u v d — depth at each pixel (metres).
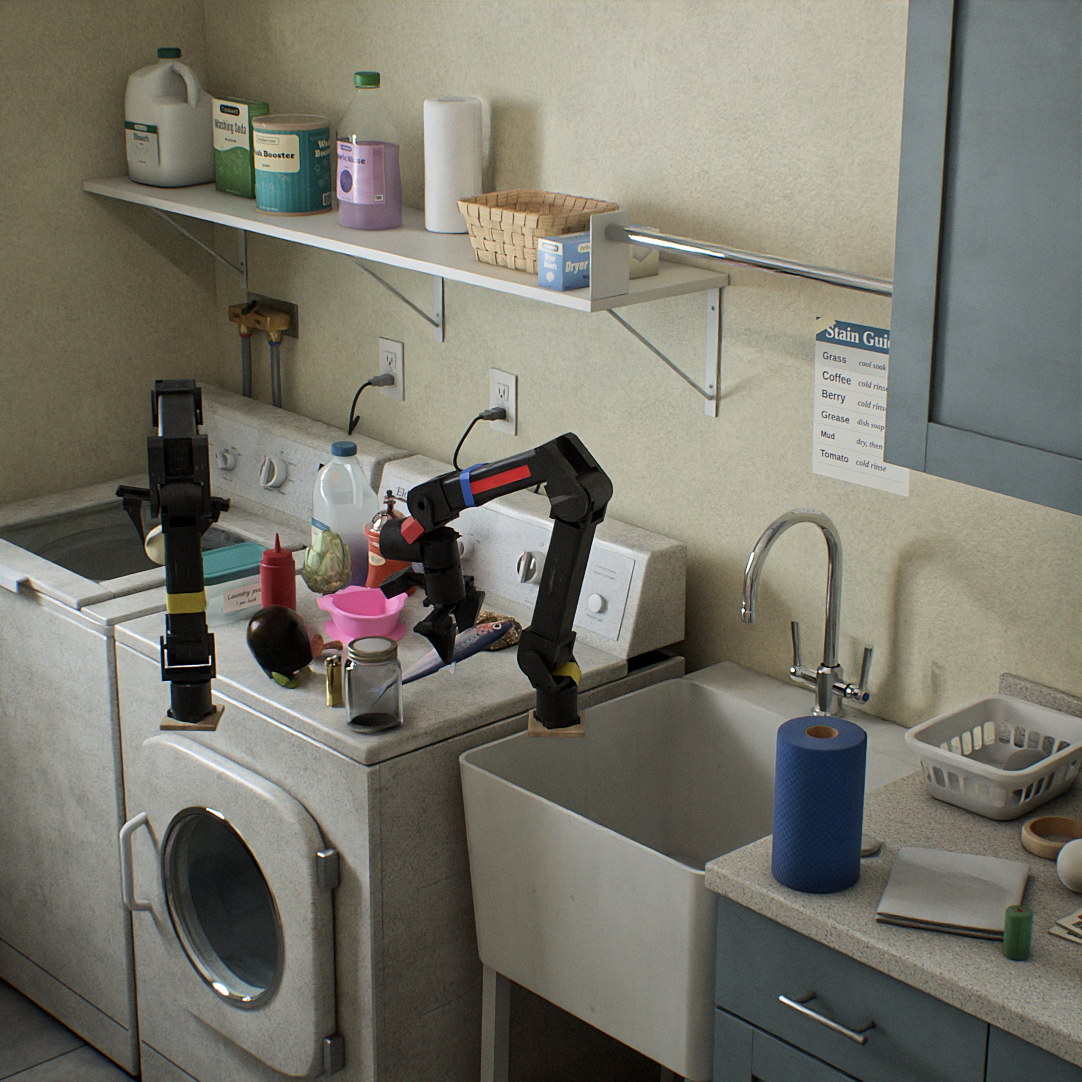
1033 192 2.682
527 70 3.765
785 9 3.318
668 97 3.535
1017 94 2.669
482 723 3.386
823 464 3.454
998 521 3.226
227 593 3.690
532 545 3.743
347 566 3.774
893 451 2.921
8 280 4.275
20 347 4.328
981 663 3.306
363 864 3.311
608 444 3.813
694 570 3.722
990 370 2.786
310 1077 3.495
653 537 3.629
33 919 4.185
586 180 3.715
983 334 2.782
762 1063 2.930
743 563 3.632
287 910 3.423
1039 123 2.655
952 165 2.762
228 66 4.405
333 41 4.140
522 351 3.929
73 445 4.462
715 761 3.592
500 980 3.418
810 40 3.295
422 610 3.785
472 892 3.381
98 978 4.037
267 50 4.298
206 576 3.659
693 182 3.534
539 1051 3.660
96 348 4.444
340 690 3.385
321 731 3.315
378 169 3.813
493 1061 3.461
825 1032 2.828
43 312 4.344
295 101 4.266
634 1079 3.849
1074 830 2.967
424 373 4.149
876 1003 2.749
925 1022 2.694
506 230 3.505
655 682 3.635
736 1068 2.970
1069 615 3.168
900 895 2.775
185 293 4.556
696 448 3.656
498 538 3.802
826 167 3.324
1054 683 3.213
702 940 3.002
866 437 3.377
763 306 3.479
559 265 3.374
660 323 3.657
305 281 4.367
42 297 4.334
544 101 3.750
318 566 3.753
